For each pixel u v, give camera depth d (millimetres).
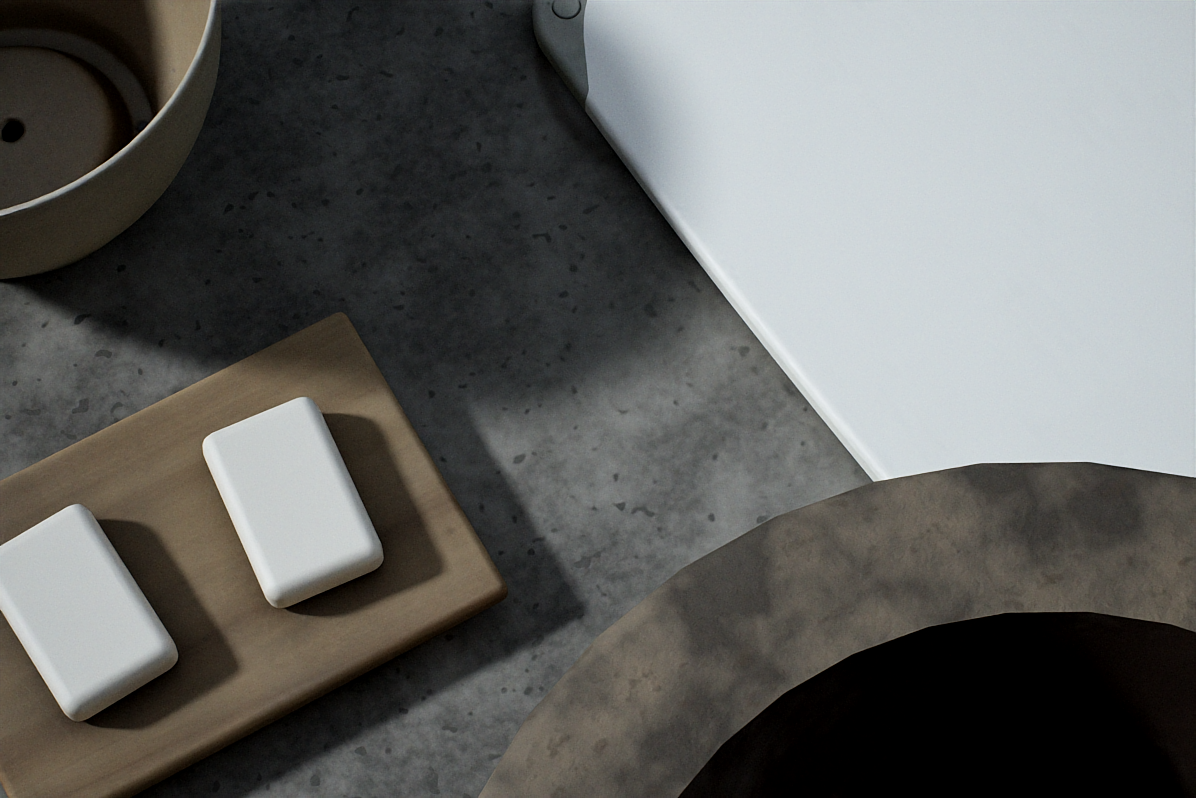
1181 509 628
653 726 609
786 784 645
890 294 896
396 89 944
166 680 843
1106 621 620
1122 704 648
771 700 611
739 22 937
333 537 844
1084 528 626
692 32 936
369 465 870
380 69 947
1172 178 911
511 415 895
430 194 928
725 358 902
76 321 911
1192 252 900
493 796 604
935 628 619
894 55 931
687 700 611
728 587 622
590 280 914
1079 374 884
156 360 905
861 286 897
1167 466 871
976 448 874
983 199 909
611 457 889
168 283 916
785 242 904
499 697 858
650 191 916
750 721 609
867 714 640
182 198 929
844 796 667
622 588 871
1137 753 663
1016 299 895
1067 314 892
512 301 912
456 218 924
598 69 931
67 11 938
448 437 893
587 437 892
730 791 626
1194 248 901
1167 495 629
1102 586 621
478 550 858
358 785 847
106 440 874
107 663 829
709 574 623
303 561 841
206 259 919
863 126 921
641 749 607
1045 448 874
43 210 812
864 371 885
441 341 906
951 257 901
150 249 921
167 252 921
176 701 840
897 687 635
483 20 954
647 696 612
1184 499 629
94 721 838
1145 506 628
